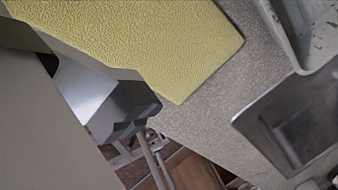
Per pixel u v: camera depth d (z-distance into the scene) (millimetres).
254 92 424
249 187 1750
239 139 539
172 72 326
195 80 349
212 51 313
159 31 269
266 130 668
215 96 405
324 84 735
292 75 405
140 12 242
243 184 1785
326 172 976
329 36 291
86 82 62
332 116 756
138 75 76
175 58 309
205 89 385
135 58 290
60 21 220
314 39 305
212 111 435
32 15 203
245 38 319
